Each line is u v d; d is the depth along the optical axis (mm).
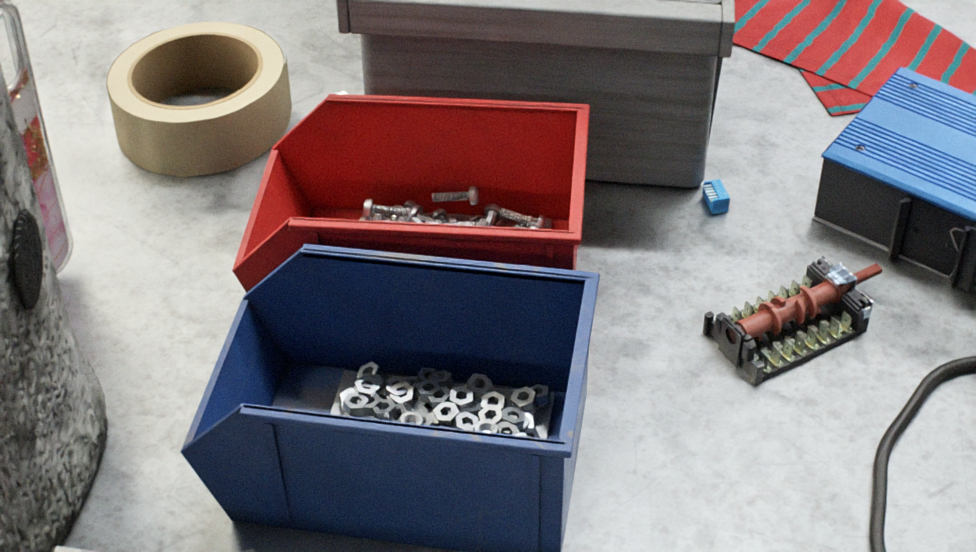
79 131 839
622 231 768
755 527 621
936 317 718
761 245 760
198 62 858
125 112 789
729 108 852
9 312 540
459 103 726
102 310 723
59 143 830
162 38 843
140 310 724
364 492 595
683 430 663
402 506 598
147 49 834
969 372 689
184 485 639
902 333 710
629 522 624
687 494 635
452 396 653
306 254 643
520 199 762
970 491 634
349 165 756
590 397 679
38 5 949
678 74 743
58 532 603
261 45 836
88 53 902
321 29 918
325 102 730
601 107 763
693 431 663
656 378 688
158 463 648
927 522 621
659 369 693
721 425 666
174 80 859
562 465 565
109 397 678
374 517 606
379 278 646
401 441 570
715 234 766
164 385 685
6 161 526
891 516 624
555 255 659
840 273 708
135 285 737
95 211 783
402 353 676
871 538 609
